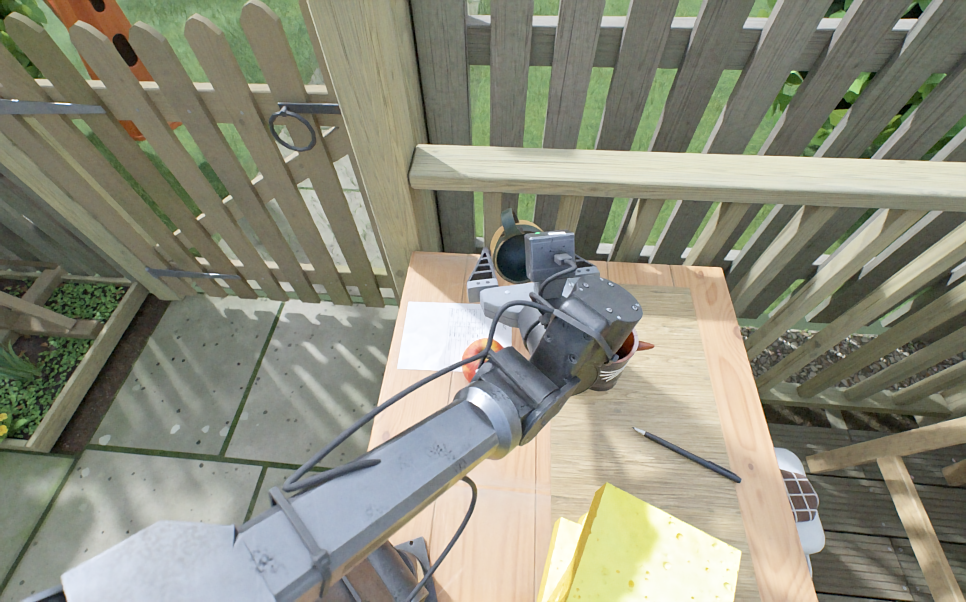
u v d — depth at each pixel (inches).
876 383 44.34
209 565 6.92
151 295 66.70
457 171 25.49
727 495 21.66
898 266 46.43
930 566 36.30
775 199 24.44
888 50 29.93
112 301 61.98
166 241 51.99
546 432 23.75
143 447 52.30
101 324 59.28
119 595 6.38
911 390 45.75
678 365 25.68
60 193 46.50
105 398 57.35
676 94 33.00
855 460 43.72
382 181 26.27
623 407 24.36
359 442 51.79
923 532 37.20
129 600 6.36
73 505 48.86
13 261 58.54
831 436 50.47
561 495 21.91
